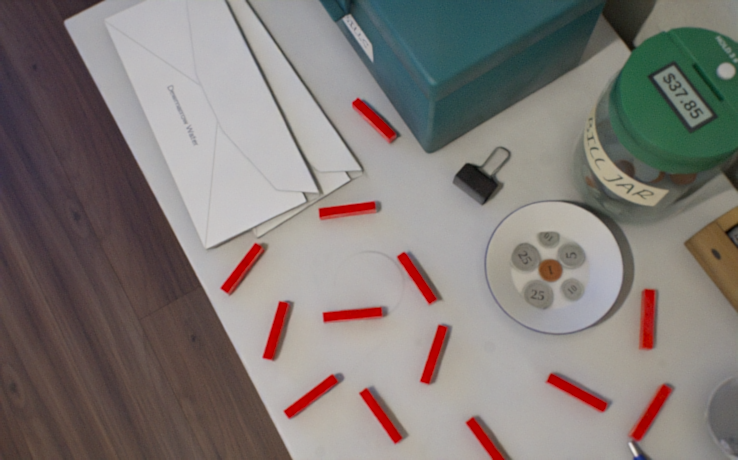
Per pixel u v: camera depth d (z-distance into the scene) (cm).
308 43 70.9
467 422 60.2
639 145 53.1
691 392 61.0
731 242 58.7
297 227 66.2
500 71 59.3
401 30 55.8
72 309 142.8
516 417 61.1
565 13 56.3
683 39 52.9
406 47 55.5
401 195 66.5
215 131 67.9
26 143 152.3
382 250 65.3
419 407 61.7
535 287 62.8
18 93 155.3
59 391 138.8
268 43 70.4
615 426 60.6
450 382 62.1
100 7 73.0
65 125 152.9
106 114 153.1
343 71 70.0
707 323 62.3
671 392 61.0
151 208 147.3
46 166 150.7
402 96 63.7
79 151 151.2
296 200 65.7
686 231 64.4
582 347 62.3
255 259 65.1
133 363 139.5
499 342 62.7
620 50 69.2
